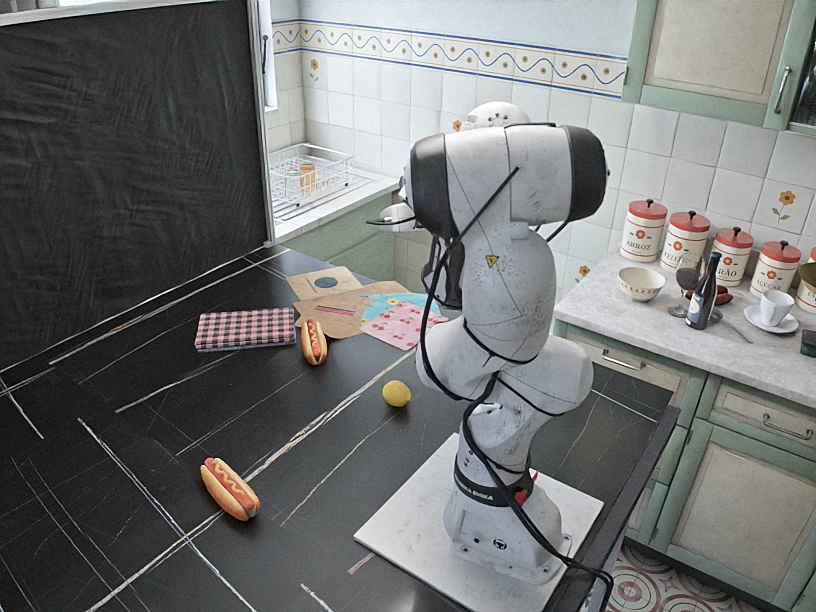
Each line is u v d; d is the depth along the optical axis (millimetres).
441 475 1177
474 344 775
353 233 2605
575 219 673
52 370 1432
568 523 1084
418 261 2866
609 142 2137
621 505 1136
